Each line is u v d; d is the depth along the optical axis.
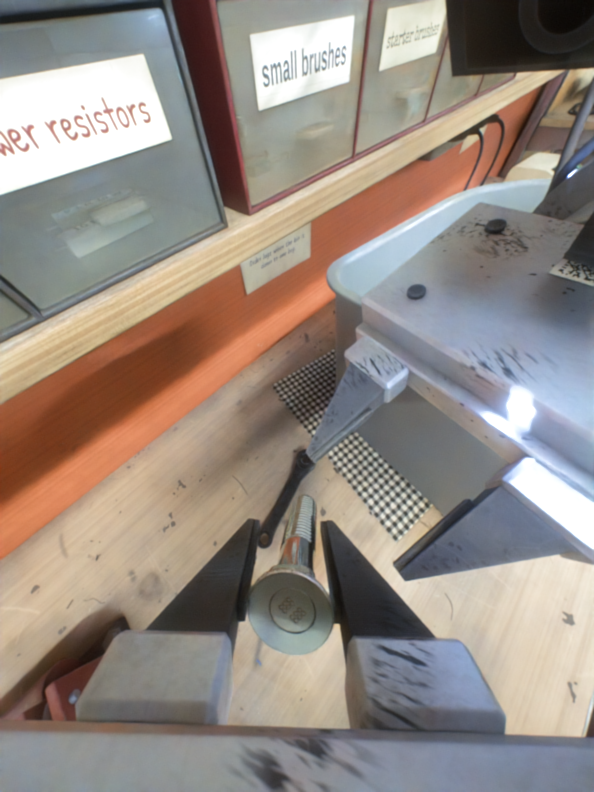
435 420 0.215
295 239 0.419
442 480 0.274
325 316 0.568
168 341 0.357
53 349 0.118
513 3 0.051
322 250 0.488
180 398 0.439
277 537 0.337
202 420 0.445
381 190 0.514
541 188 0.277
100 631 0.299
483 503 0.066
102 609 0.310
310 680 0.264
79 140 0.092
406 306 0.085
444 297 0.082
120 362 0.323
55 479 0.353
